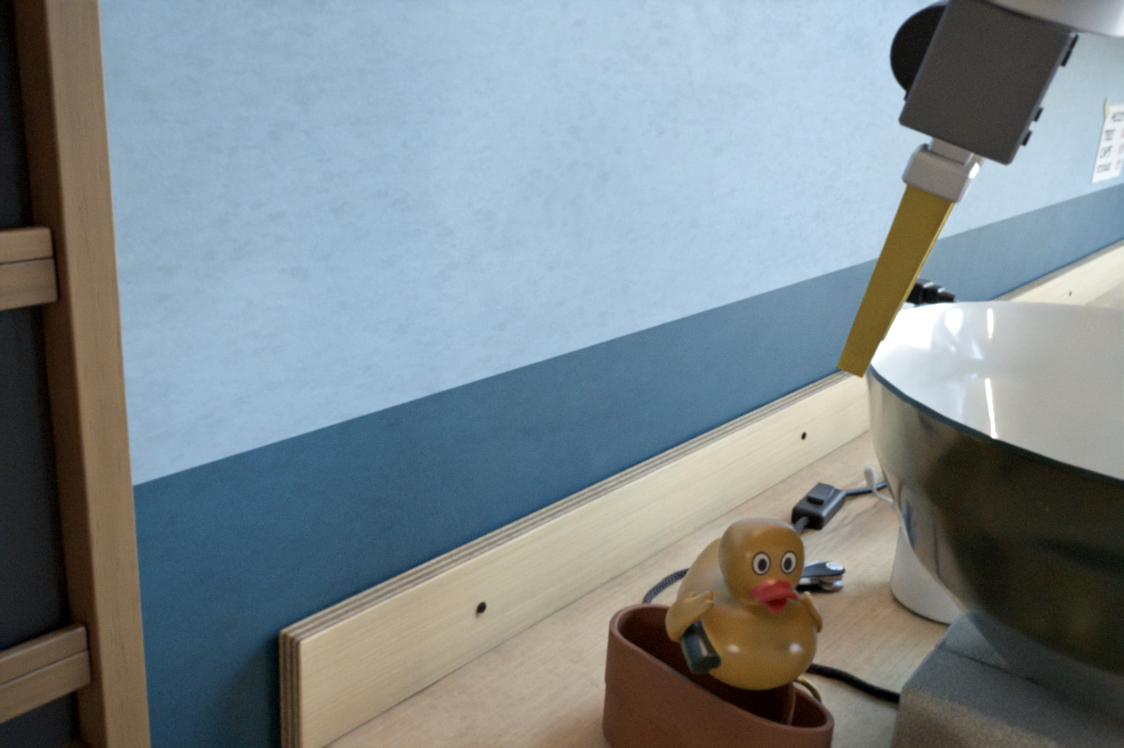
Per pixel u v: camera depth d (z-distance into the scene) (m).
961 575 0.484
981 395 0.648
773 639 0.513
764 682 0.518
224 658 0.538
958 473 0.453
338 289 0.536
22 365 0.407
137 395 0.464
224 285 0.484
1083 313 0.654
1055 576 0.433
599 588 0.759
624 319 0.739
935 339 0.630
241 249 0.486
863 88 0.937
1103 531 0.410
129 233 0.443
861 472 0.990
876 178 1.005
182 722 0.527
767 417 0.905
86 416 0.411
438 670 0.640
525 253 0.640
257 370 0.510
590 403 0.732
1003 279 1.390
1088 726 0.517
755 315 0.886
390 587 0.604
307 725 0.565
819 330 0.990
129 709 0.460
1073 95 1.428
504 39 0.582
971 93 0.376
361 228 0.538
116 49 0.420
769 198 0.855
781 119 0.838
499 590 0.668
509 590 0.676
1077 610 0.437
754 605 0.519
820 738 0.528
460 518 0.655
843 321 1.028
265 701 0.567
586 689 0.646
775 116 0.830
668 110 0.718
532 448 0.694
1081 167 1.547
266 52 0.471
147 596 0.493
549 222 0.650
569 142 0.646
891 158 1.020
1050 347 0.656
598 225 0.689
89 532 0.425
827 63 0.874
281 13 0.472
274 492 0.536
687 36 0.713
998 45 0.367
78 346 0.401
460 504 0.651
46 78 0.371
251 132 0.475
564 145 0.643
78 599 0.441
